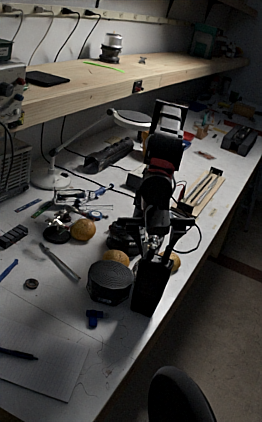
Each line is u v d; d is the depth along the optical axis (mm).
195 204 1509
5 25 1141
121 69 1539
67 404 710
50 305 935
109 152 1680
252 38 3490
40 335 839
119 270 1007
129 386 1826
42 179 1425
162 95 2687
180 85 2962
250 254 3099
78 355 815
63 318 908
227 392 1892
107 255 1107
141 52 2118
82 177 1548
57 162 1628
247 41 3520
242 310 2487
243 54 3582
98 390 755
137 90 1448
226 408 1802
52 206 1325
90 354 832
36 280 989
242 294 2634
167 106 1017
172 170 809
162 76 1665
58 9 1309
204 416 779
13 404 681
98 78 1310
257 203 3970
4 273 983
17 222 1202
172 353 2067
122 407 1713
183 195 1538
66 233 1186
